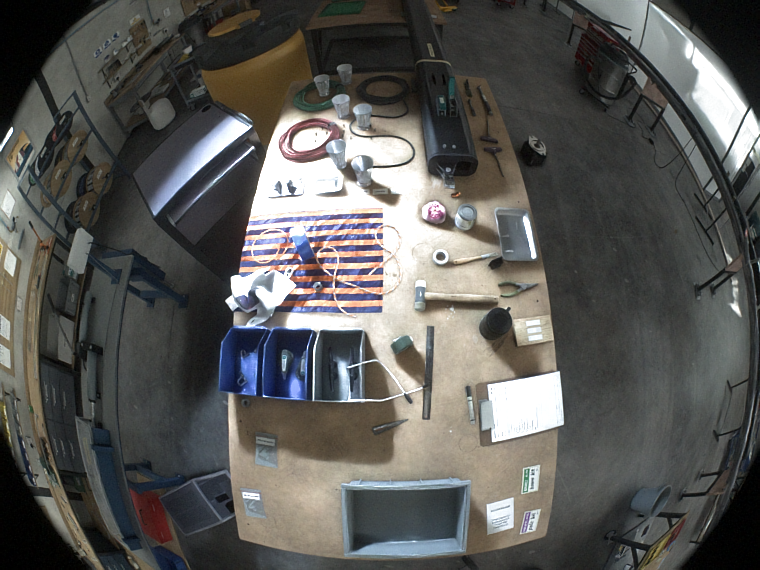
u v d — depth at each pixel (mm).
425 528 880
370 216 1292
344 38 2900
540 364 1072
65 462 997
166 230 1305
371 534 877
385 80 1618
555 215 2334
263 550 1521
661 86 1851
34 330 1143
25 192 925
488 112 1499
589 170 2514
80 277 2093
